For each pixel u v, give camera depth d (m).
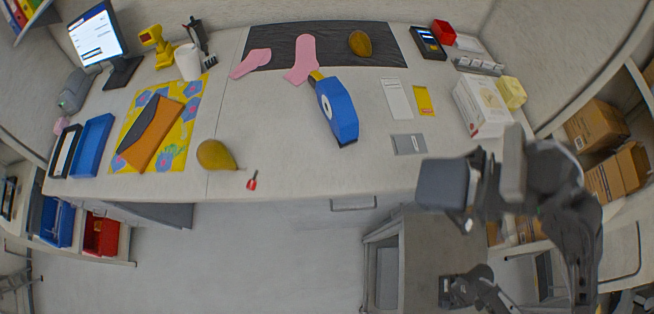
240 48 0.718
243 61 0.678
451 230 0.612
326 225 1.089
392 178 0.521
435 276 0.556
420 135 0.571
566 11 0.313
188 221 1.274
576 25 0.296
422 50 0.705
